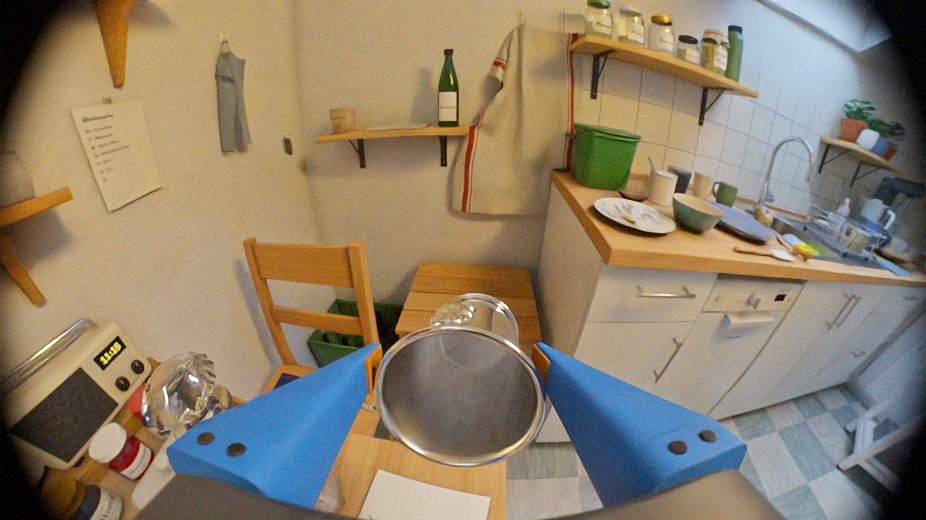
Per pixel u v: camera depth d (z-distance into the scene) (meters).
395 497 0.280
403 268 1.288
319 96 0.899
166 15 0.287
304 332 1.126
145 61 0.288
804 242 0.670
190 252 0.539
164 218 0.444
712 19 0.572
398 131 0.813
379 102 0.913
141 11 0.234
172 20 0.306
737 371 0.696
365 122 0.955
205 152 0.542
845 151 0.578
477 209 1.065
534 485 0.860
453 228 1.164
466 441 0.123
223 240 0.662
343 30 0.761
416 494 0.286
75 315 0.231
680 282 0.522
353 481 0.294
